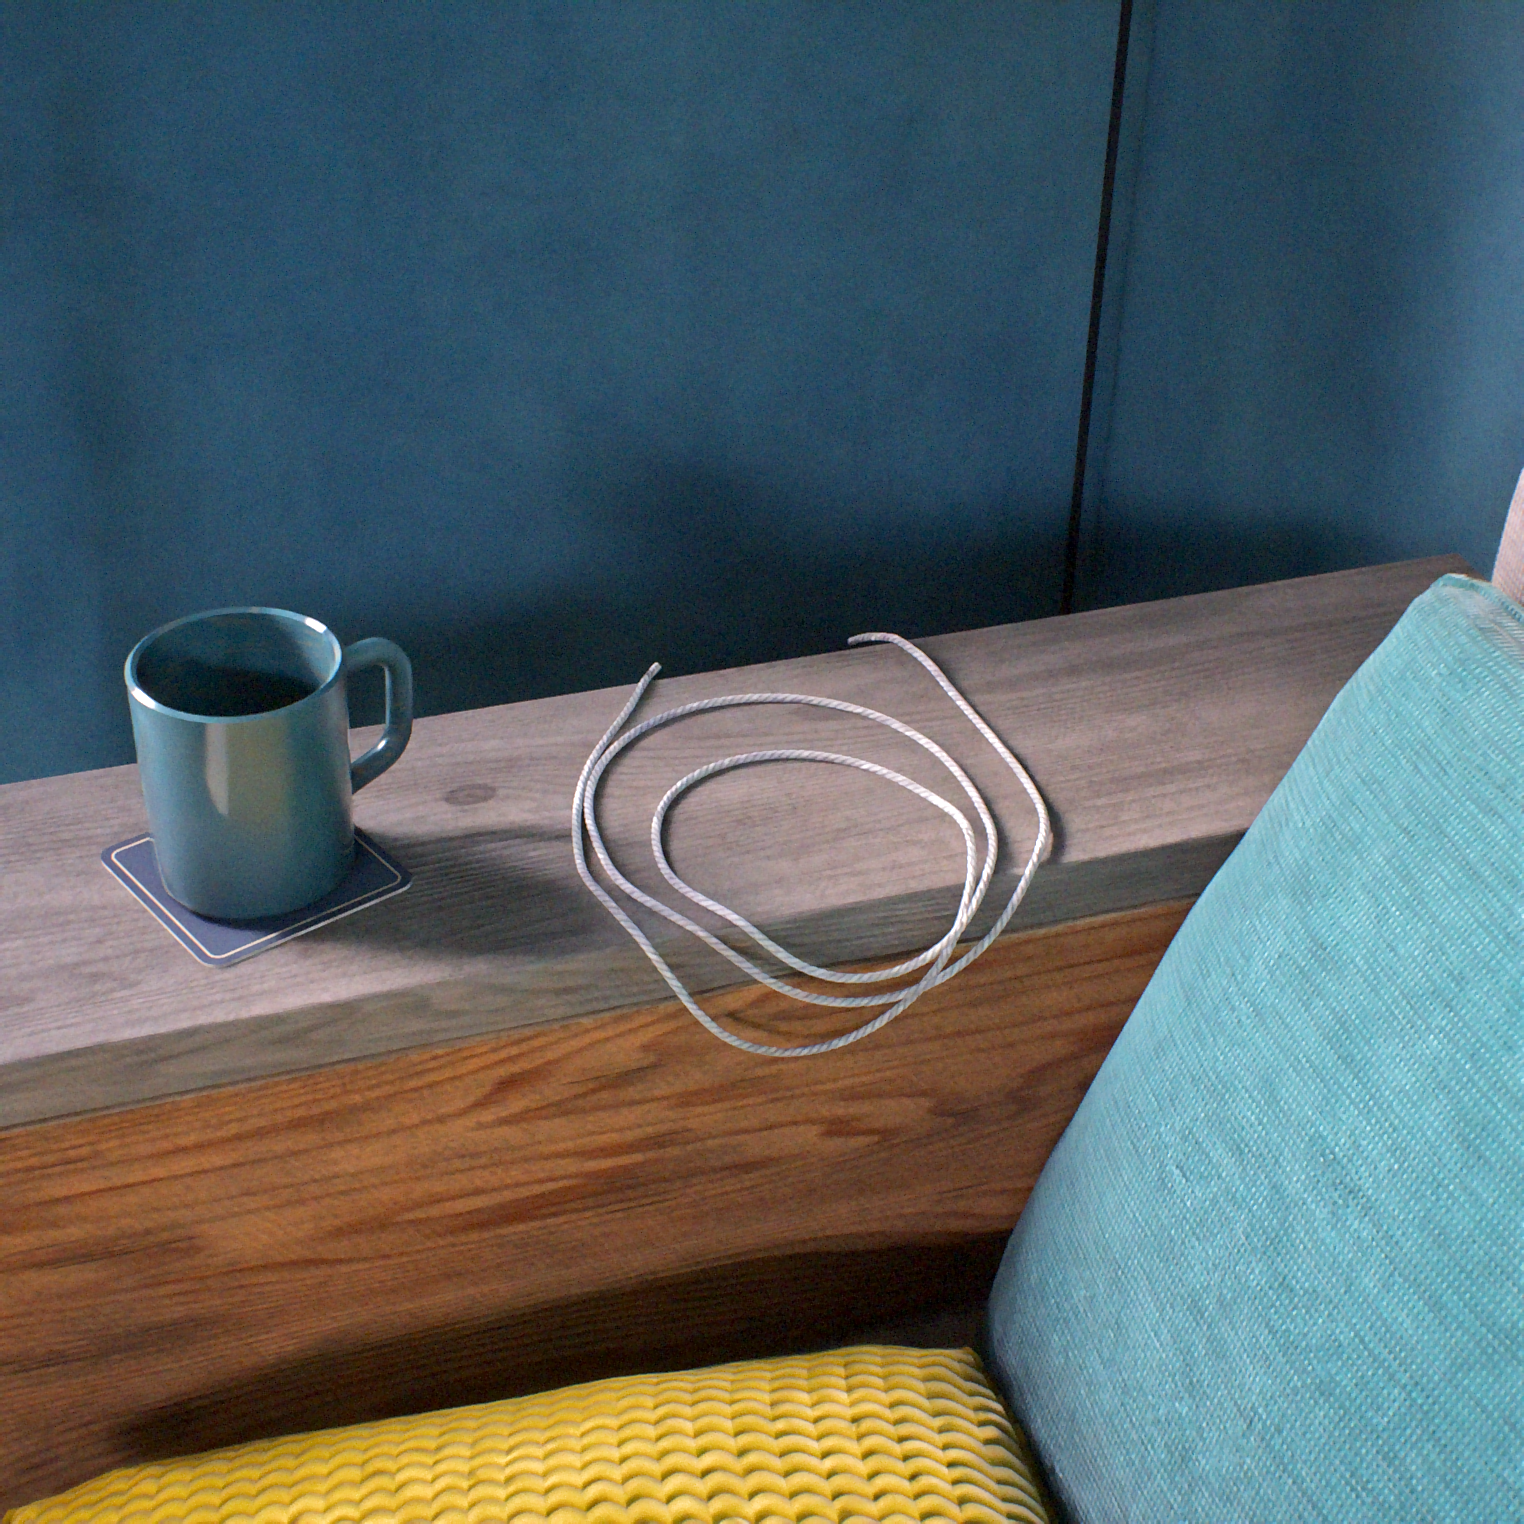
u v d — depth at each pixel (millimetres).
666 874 1052
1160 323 1610
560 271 1516
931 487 1682
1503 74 1236
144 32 1366
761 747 1134
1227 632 1223
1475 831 885
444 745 1129
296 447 1522
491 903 1039
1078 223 1611
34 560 1507
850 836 1082
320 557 1566
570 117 1467
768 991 1055
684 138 1496
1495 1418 801
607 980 1024
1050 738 1146
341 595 1584
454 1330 1101
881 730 1148
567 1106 1053
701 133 1498
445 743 1130
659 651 1682
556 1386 1140
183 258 1438
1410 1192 842
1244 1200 908
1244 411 1527
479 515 1585
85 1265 1016
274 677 1045
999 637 1214
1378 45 1333
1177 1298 932
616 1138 1072
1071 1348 996
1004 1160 1155
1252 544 1544
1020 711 1163
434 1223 1064
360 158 1440
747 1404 978
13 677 1542
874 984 1072
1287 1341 871
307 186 1439
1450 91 1279
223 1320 1055
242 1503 942
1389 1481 827
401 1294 1080
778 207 1539
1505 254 1258
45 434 1467
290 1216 1037
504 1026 1020
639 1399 979
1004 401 1664
